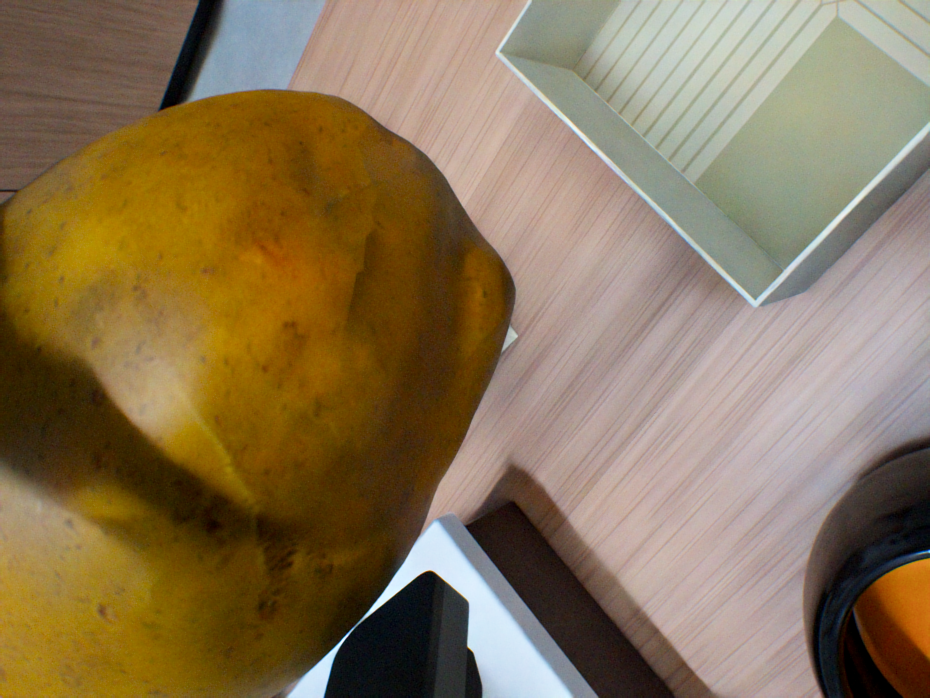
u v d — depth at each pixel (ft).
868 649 0.989
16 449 0.279
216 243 0.282
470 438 1.350
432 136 1.327
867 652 0.989
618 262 1.166
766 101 1.016
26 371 0.280
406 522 0.368
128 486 0.273
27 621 0.295
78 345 0.277
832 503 1.036
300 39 5.103
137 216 0.287
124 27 4.962
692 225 0.948
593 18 1.103
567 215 1.204
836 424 1.023
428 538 1.162
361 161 0.326
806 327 1.031
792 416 1.052
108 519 0.276
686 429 1.136
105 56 5.007
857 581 0.827
